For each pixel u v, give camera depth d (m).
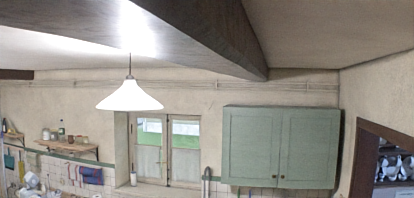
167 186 3.113
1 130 3.338
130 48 0.377
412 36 0.738
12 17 0.165
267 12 0.643
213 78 2.660
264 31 0.876
